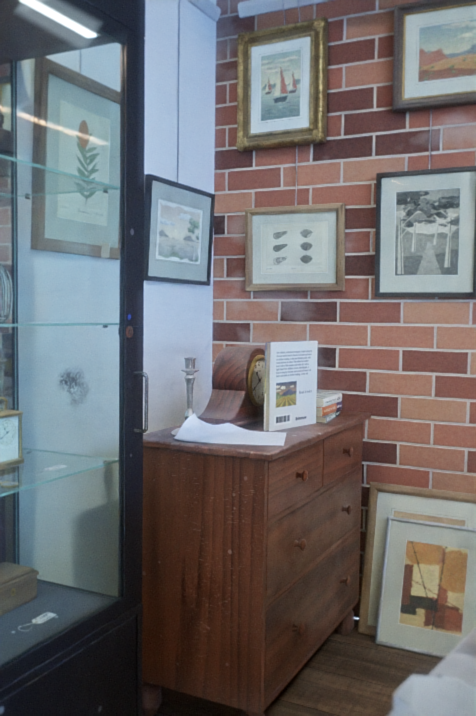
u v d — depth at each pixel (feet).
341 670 7.718
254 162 9.357
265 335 9.413
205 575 6.356
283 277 9.202
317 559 7.298
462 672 2.123
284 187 9.189
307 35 8.778
